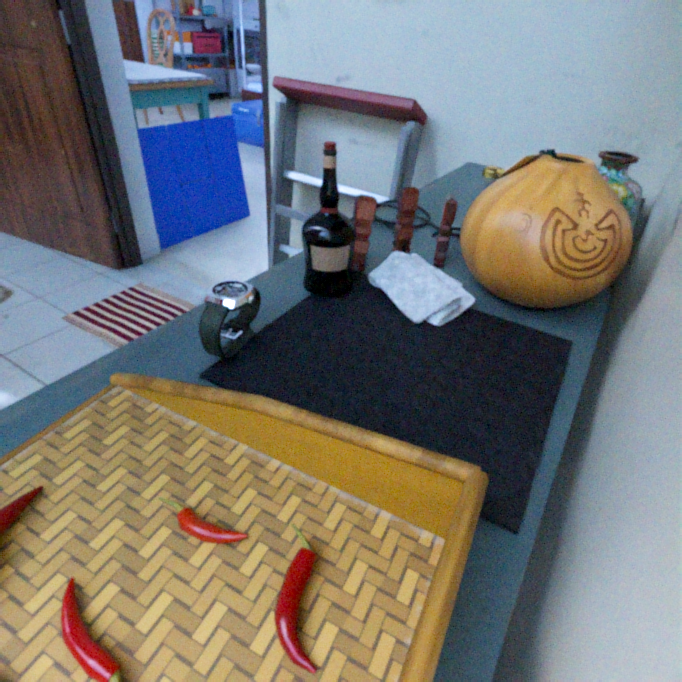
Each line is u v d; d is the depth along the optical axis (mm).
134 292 2109
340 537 290
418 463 264
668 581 148
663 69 884
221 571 268
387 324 496
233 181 2825
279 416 301
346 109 1230
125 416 361
